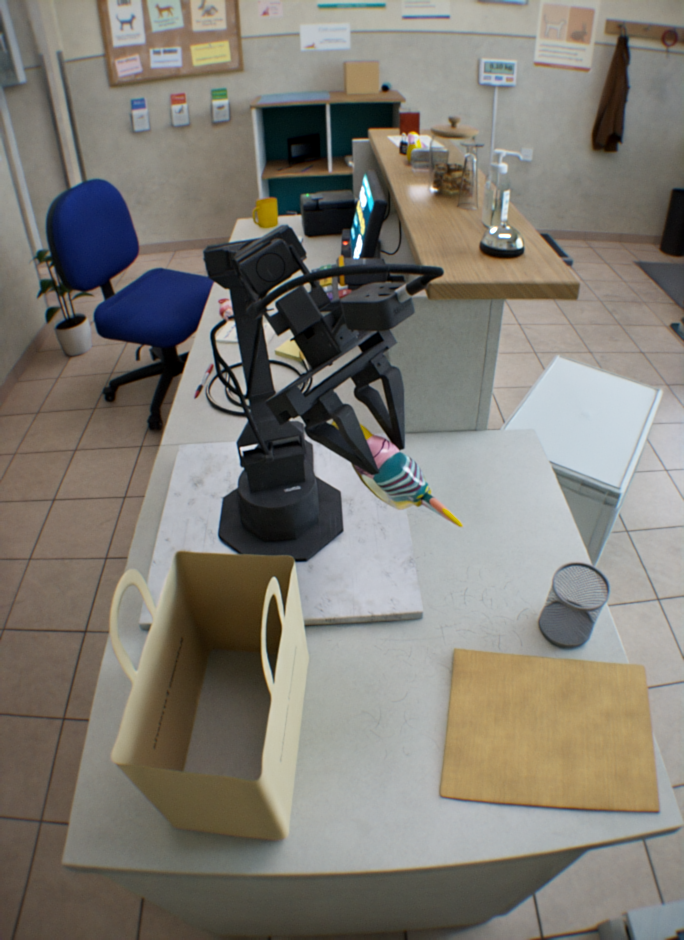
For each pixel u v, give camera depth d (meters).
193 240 4.039
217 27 3.099
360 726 0.739
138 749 0.558
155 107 3.405
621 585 1.817
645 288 3.532
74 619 1.751
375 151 1.808
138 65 3.202
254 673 0.800
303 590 0.886
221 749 0.713
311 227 2.025
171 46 3.149
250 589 0.729
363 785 0.678
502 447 1.156
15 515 2.099
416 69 3.356
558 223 4.081
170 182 3.754
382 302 0.455
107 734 0.722
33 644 1.674
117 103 3.356
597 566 1.881
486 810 0.647
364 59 3.304
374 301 0.456
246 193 3.854
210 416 1.251
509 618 0.860
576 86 3.421
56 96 3.231
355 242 1.602
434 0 3.067
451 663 0.807
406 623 0.860
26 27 2.971
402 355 1.078
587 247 4.055
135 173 3.685
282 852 0.614
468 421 1.183
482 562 0.942
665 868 1.160
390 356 1.078
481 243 1.066
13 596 1.811
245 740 0.724
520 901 0.924
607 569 1.870
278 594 0.583
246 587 0.726
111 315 2.267
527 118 3.575
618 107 3.368
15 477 2.265
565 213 4.029
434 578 0.921
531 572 0.924
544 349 2.922
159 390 2.488
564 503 1.037
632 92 3.431
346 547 0.948
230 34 3.136
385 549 0.944
